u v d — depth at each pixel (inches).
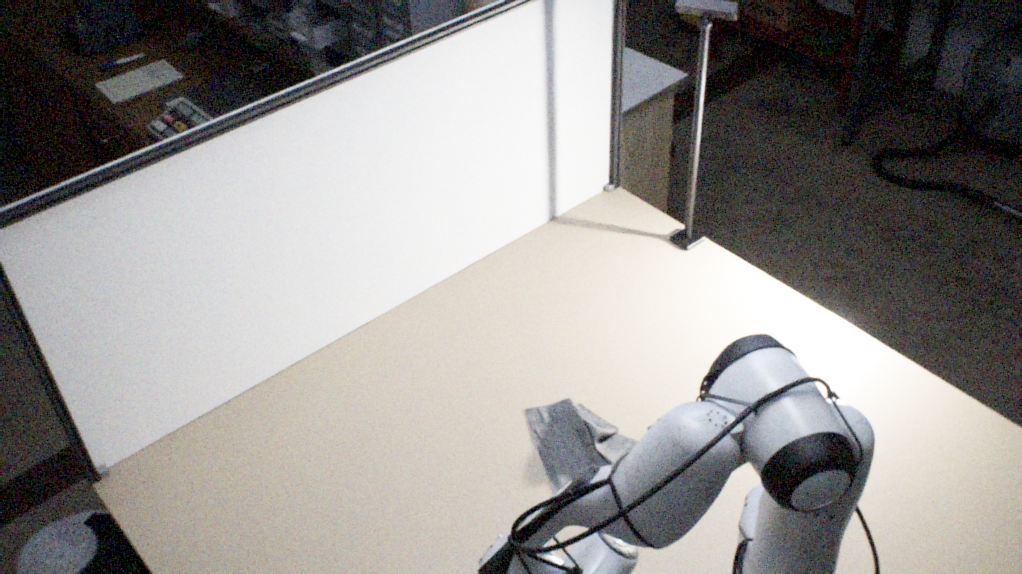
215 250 77.33
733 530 74.00
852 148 168.17
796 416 44.13
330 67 101.78
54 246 68.61
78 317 72.40
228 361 83.45
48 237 68.01
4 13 135.92
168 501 77.97
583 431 80.31
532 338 89.60
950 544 72.41
